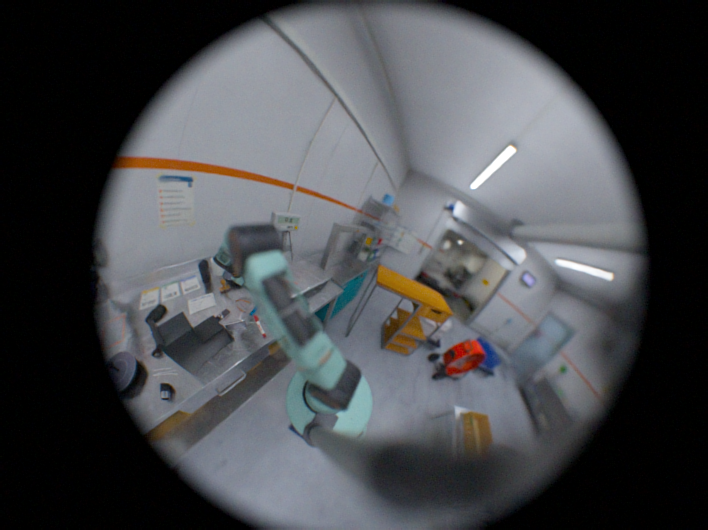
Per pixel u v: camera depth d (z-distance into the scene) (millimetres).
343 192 1503
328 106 560
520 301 2546
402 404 1021
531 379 1367
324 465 346
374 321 2112
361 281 2018
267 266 199
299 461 314
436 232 3174
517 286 2527
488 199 2049
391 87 689
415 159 2298
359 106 729
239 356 318
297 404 272
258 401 555
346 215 1886
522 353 2675
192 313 281
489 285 3655
